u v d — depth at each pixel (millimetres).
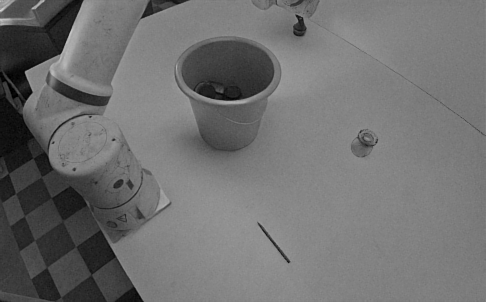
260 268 674
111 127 549
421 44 988
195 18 1333
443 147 913
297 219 752
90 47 554
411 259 687
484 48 807
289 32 1283
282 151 883
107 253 1434
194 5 1410
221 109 672
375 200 790
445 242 713
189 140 897
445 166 866
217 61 836
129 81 1054
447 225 743
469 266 669
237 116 703
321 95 1039
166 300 622
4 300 892
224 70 868
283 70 1116
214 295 633
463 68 904
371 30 1129
